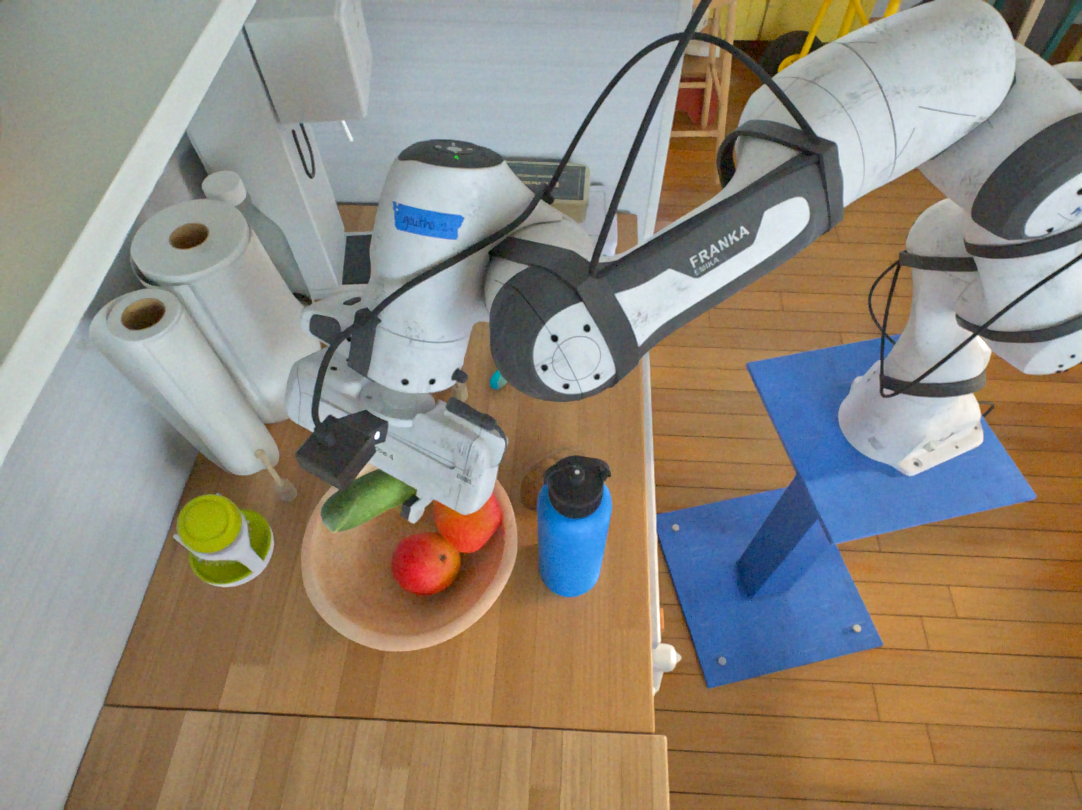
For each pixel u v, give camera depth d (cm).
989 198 51.9
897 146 46.6
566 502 59.6
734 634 164.8
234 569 78.5
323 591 72.5
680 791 148.0
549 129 103.0
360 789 68.2
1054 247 65.4
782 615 167.3
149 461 79.1
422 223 45.1
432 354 50.6
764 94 48.0
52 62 31.9
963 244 80.1
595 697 72.9
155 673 74.2
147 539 79.4
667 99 97.9
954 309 83.8
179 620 77.3
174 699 72.8
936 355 88.9
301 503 85.3
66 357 65.4
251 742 70.5
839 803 146.8
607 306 41.8
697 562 174.7
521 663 74.8
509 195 47.3
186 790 68.1
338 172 111.6
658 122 101.1
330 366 56.5
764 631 165.2
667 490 187.3
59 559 65.5
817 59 47.0
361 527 79.9
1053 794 147.7
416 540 74.1
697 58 261.8
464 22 90.1
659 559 176.5
